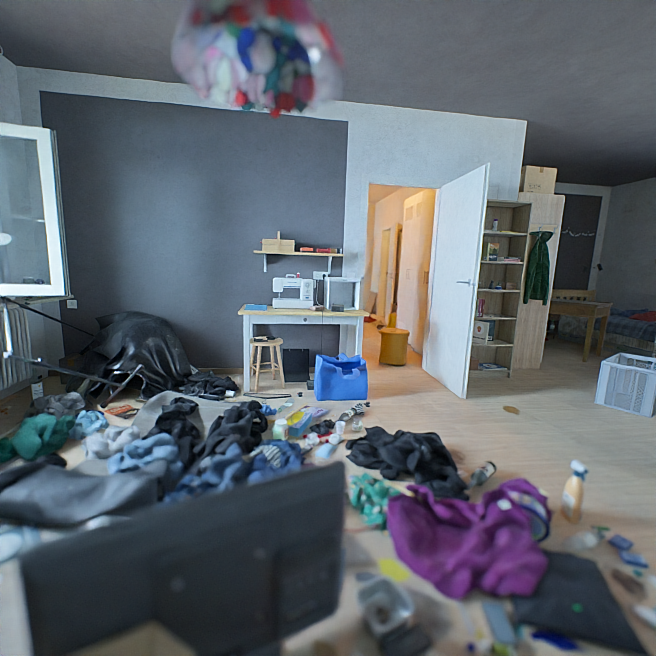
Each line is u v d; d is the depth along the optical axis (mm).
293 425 2392
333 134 3411
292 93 1283
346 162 3474
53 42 2609
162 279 3411
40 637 718
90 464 1951
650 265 5622
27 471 1686
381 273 8328
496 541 1413
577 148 4431
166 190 3280
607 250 6351
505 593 1211
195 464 1898
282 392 3181
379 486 1737
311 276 3620
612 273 6254
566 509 1656
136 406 2770
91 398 2897
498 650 1058
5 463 1932
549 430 2598
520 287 3673
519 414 2872
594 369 4318
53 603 713
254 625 953
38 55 2785
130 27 2410
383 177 3539
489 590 1237
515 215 3758
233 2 822
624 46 2430
